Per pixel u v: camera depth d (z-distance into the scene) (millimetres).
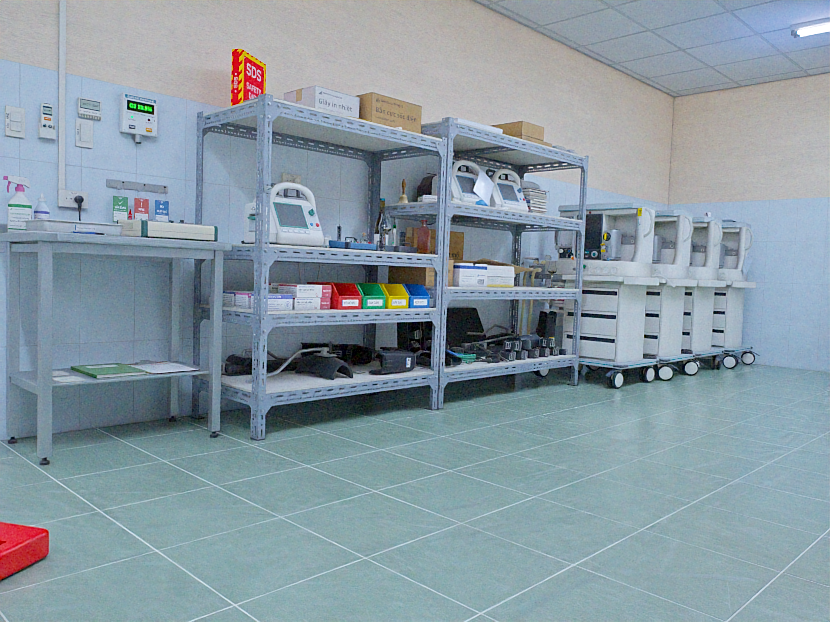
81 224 2663
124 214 3182
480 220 4619
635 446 3198
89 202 3109
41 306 2534
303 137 3809
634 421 3764
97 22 3084
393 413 3751
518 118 5345
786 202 6492
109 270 3192
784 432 3617
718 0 4727
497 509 2270
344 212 4167
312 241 3309
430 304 4767
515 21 5238
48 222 2579
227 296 3312
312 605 1578
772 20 5050
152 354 3366
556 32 5453
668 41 5560
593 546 1984
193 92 3430
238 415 3563
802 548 2025
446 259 4078
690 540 2057
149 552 1837
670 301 5362
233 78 3321
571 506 2326
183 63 3383
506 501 2353
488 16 5008
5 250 2881
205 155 3496
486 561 1854
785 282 6509
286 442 3045
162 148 3334
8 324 2828
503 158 4962
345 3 4070
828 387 5298
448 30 4716
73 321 3094
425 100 4602
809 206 6355
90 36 3067
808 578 1818
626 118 6551
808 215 6362
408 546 1937
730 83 6674
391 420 3576
